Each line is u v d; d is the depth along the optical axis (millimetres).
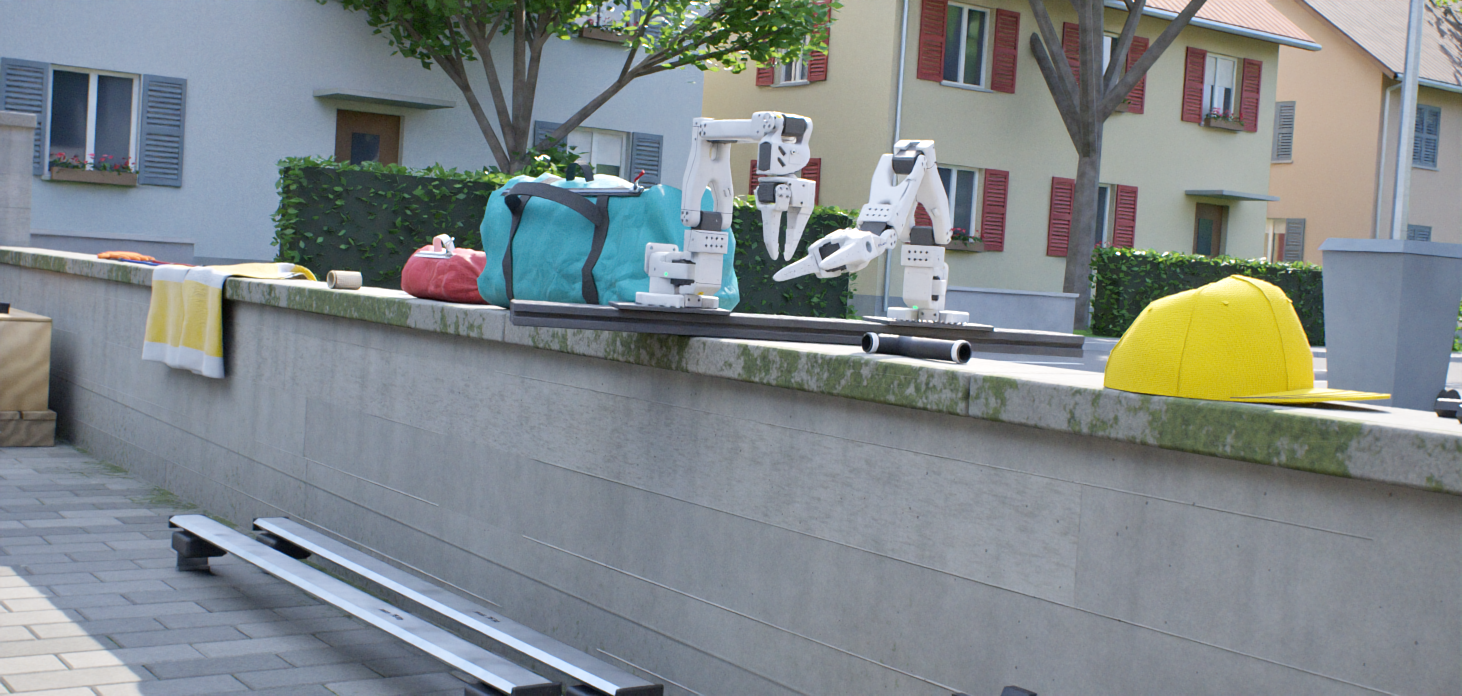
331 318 3257
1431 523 1336
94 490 4017
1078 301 27329
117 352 4498
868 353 2004
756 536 2085
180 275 3917
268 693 2324
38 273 5275
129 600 2864
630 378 2341
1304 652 1429
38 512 3663
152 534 3485
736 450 2125
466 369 2765
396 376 2996
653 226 2354
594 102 21433
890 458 1879
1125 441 1567
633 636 2315
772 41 21415
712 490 2166
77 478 4201
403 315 2915
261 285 3512
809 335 2194
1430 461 1309
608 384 2390
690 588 2202
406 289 3022
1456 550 1317
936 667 1807
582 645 2428
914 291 2198
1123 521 1598
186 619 2736
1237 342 1520
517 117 21326
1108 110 27164
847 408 1945
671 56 21394
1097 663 1620
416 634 2315
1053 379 1698
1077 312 27335
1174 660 1543
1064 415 1629
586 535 2428
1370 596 1379
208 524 3088
